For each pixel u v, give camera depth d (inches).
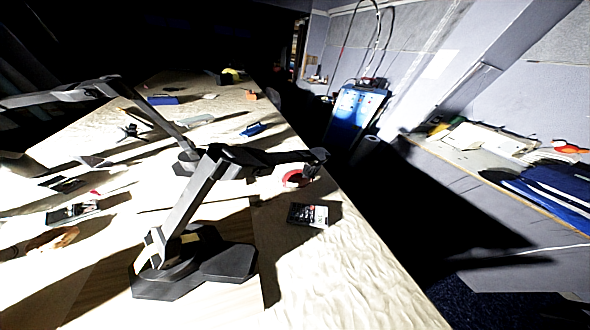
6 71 75.36
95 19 180.38
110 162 24.89
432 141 52.73
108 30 198.21
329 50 118.34
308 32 112.68
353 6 85.48
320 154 18.69
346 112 76.60
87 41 163.26
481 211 38.57
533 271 32.46
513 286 35.07
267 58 227.60
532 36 38.28
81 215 18.70
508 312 38.90
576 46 34.90
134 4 221.20
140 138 32.36
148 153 30.17
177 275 13.58
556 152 37.75
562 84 38.20
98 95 14.58
